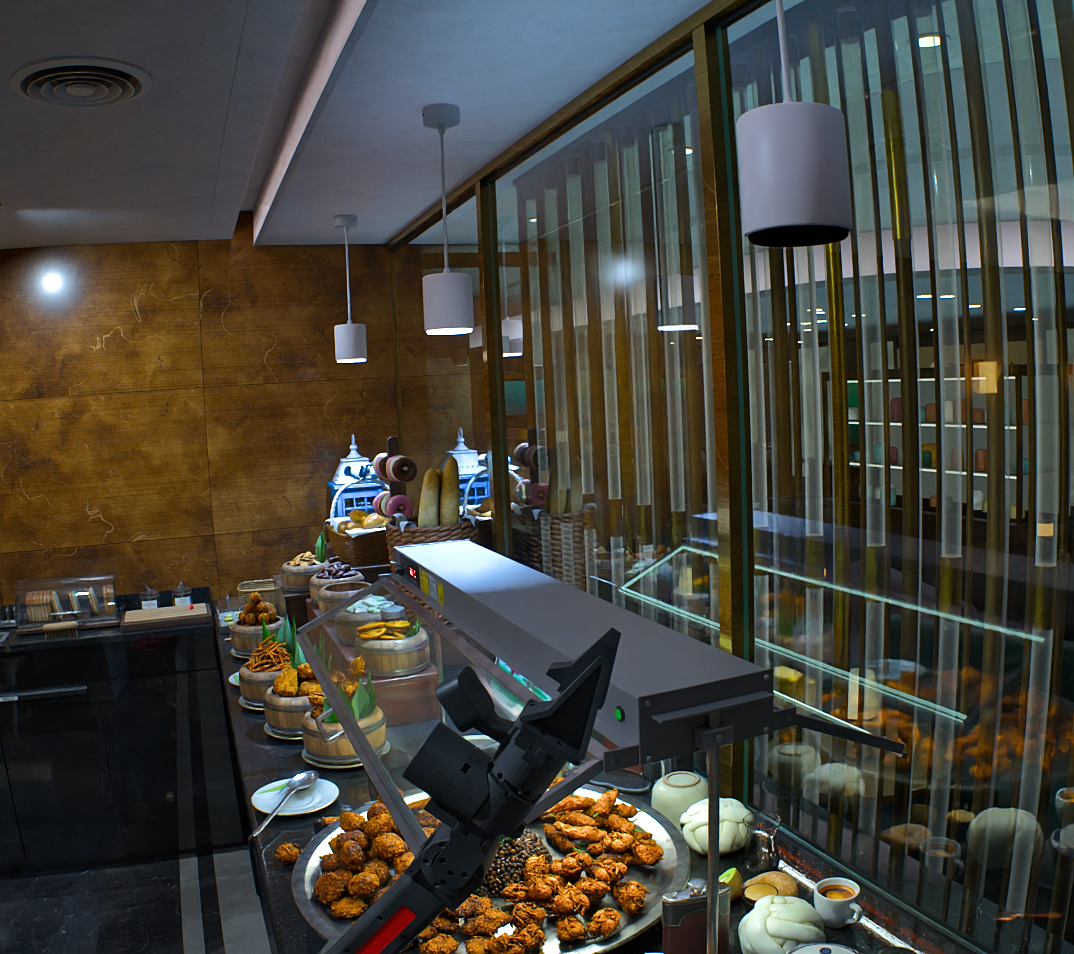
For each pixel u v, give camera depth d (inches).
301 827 62.14
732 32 62.38
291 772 72.30
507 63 67.87
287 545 145.52
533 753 27.47
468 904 46.90
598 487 96.68
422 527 101.97
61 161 84.90
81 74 61.53
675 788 60.02
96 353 131.62
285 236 134.82
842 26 56.71
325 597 105.69
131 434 134.60
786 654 68.81
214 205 113.97
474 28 60.29
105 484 133.40
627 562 91.53
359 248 147.13
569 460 110.68
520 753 29.93
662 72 71.25
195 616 124.53
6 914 105.25
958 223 54.65
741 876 53.19
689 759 65.40
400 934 31.54
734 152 59.36
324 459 147.14
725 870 54.12
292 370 144.16
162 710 123.10
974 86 49.16
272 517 144.30
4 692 113.87
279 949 46.78
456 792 30.28
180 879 119.04
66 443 130.60
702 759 72.30
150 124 77.47
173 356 136.47
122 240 130.14
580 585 103.35
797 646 71.83
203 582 140.38
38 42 55.27
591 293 94.88
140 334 134.16
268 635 92.33
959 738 57.58
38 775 116.07
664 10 58.27
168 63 63.36
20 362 126.94
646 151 82.34
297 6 56.23
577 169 96.55
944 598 54.57
